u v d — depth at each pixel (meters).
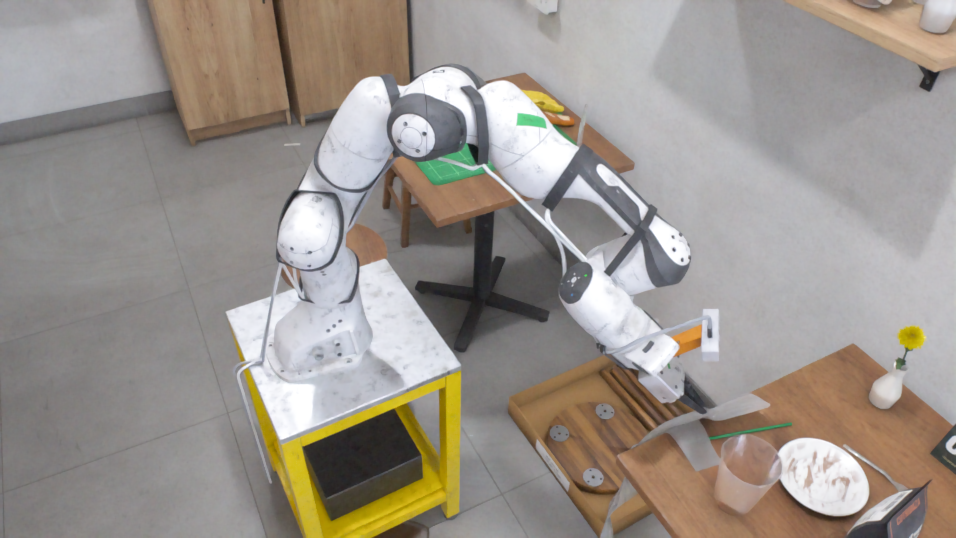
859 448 1.258
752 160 1.653
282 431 1.340
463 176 1.864
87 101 3.235
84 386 2.164
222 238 2.715
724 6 1.593
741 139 1.664
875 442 1.268
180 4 2.800
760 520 1.148
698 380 2.093
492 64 2.681
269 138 3.264
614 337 1.109
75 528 1.819
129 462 1.970
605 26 2.000
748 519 1.149
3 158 3.088
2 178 2.976
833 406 1.327
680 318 2.084
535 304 2.487
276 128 3.332
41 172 3.015
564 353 2.318
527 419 2.112
